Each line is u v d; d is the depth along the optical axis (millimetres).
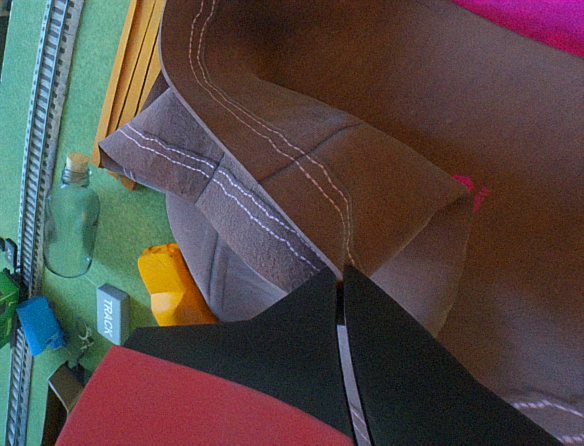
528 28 126
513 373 111
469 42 129
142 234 238
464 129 117
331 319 61
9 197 327
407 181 105
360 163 110
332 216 94
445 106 126
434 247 107
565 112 102
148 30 234
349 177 106
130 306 243
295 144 120
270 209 134
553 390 106
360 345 53
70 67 277
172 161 185
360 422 145
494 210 104
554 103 104
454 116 122
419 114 133
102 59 260
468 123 117
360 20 163
